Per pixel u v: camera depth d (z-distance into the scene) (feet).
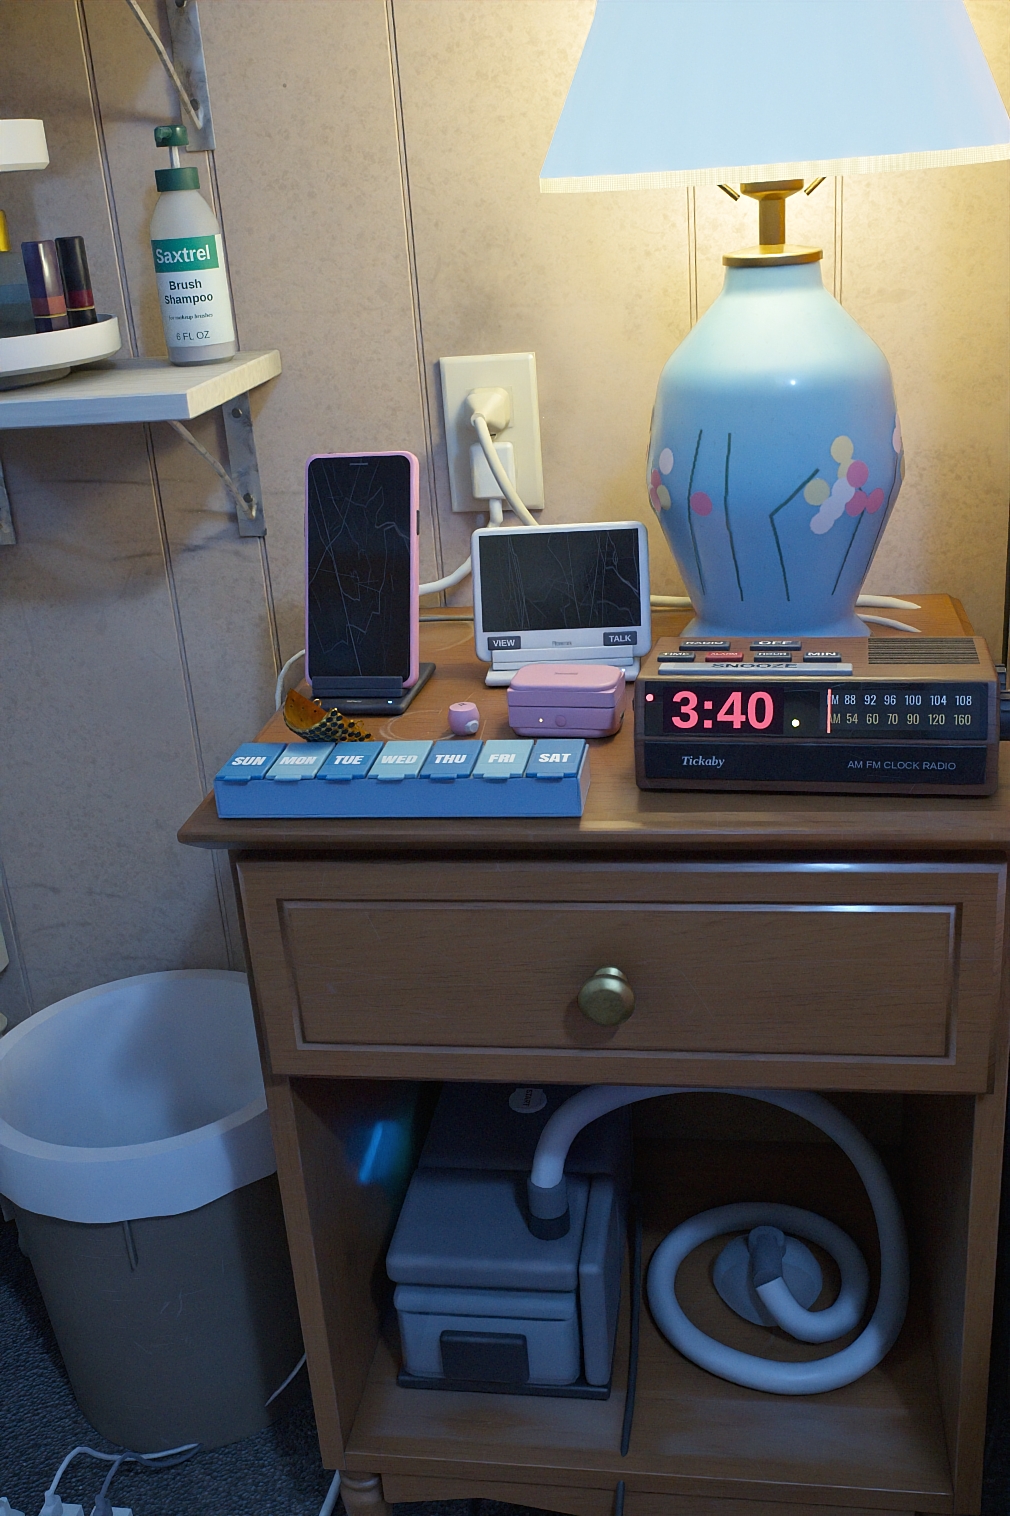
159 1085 4.332
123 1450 3.961
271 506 3.826
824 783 2.545
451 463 3.696
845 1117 3.734
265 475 3.798
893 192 3.331
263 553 3.881
